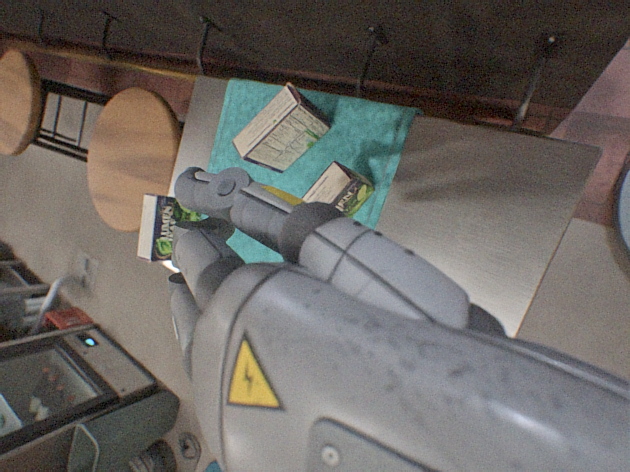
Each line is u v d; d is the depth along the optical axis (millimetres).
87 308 1938
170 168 598
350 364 51
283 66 1232
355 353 52
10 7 1726
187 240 99
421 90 1018
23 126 887
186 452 1527
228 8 906
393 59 884
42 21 1590
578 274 831
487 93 900
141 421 1350
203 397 70
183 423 1537
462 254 290
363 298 60
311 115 307
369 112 327
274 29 942
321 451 50
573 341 836
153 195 379
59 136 1910
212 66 1449
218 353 65
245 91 402
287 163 362
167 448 1566
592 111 817
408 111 309
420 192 308
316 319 57
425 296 58
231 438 65
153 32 1343
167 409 1471
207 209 105
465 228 289
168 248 401
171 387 1578
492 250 279
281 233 84
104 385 1453
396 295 58
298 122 306
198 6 957
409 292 59
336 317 57
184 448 1494
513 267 272
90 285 1924
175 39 1339
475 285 285
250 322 62
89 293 1929
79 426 1233
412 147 311
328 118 346
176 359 1561
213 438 71
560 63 663
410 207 312
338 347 53
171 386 1578
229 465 68
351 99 338
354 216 335
